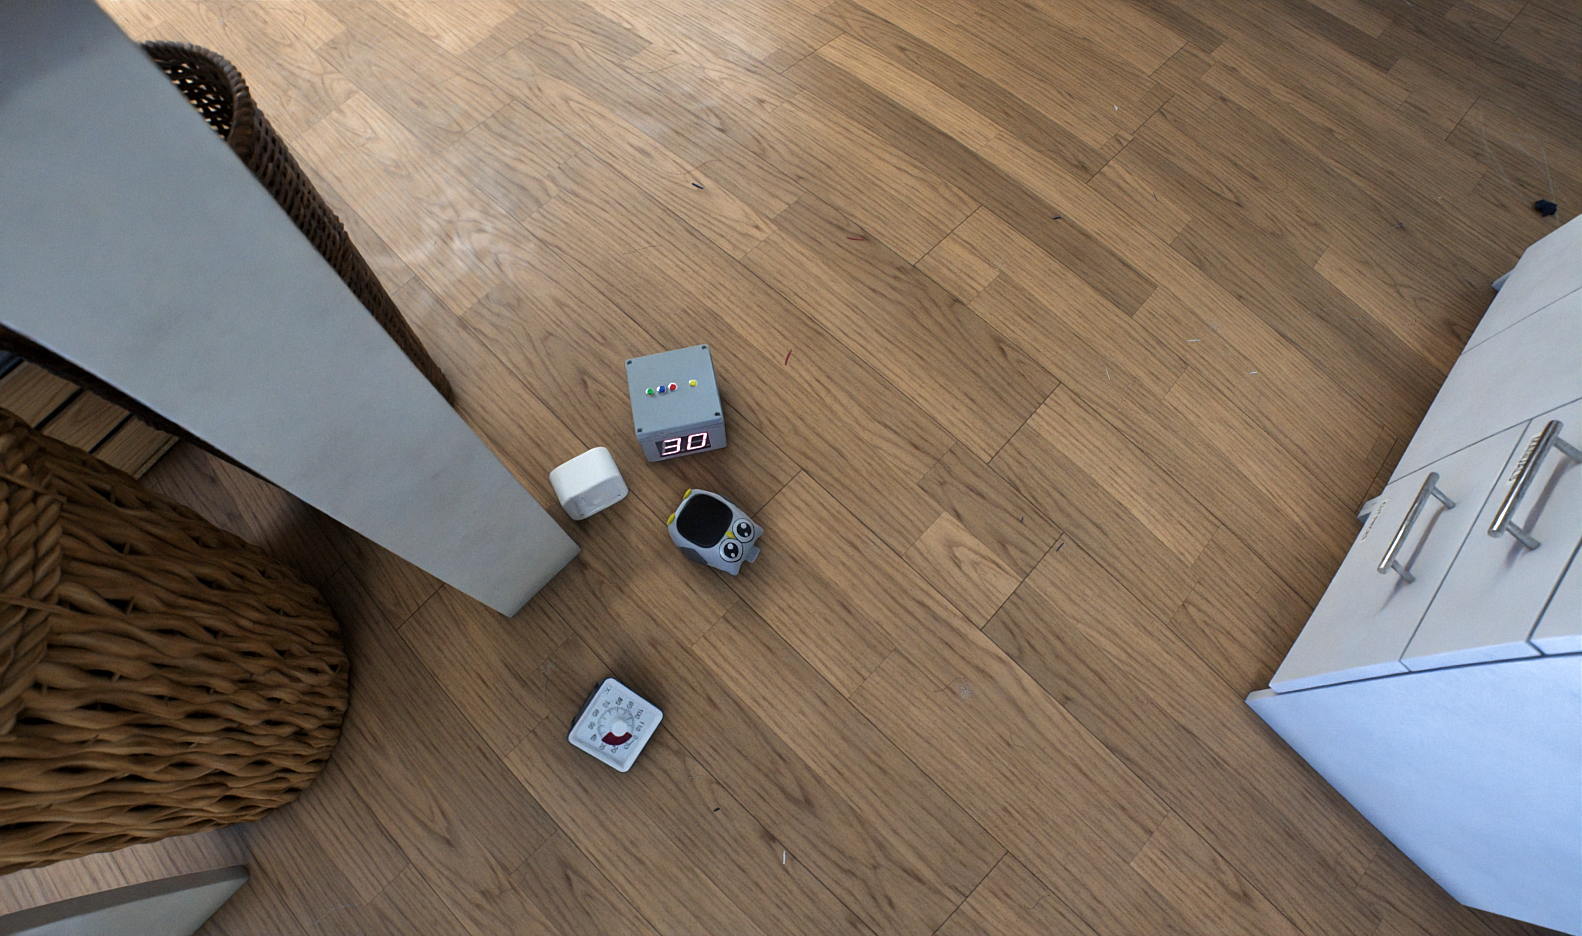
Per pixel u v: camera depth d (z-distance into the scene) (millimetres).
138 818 636
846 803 927
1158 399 1091
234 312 383
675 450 1055
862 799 928
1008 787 925
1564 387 714
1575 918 694
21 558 468
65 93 252
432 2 1462
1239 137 1270
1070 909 872
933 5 1395
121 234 303
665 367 1012
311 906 893
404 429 581
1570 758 555
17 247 274
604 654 996
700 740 958
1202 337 1125
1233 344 1120
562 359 1139
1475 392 888
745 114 1294
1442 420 922
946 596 1007
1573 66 1330
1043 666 973
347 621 1018
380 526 643
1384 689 688
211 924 884
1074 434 1076
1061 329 1133
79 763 537
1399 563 727
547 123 1307
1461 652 574
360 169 1297
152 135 285
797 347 1132
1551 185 1227
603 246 1205
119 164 283
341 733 968
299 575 1011
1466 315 1135
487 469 719
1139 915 864
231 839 921
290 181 649
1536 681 529
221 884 849
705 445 1060
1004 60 1335
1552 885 685
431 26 1432
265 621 800
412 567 1041
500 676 990
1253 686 950
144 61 264
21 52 236
